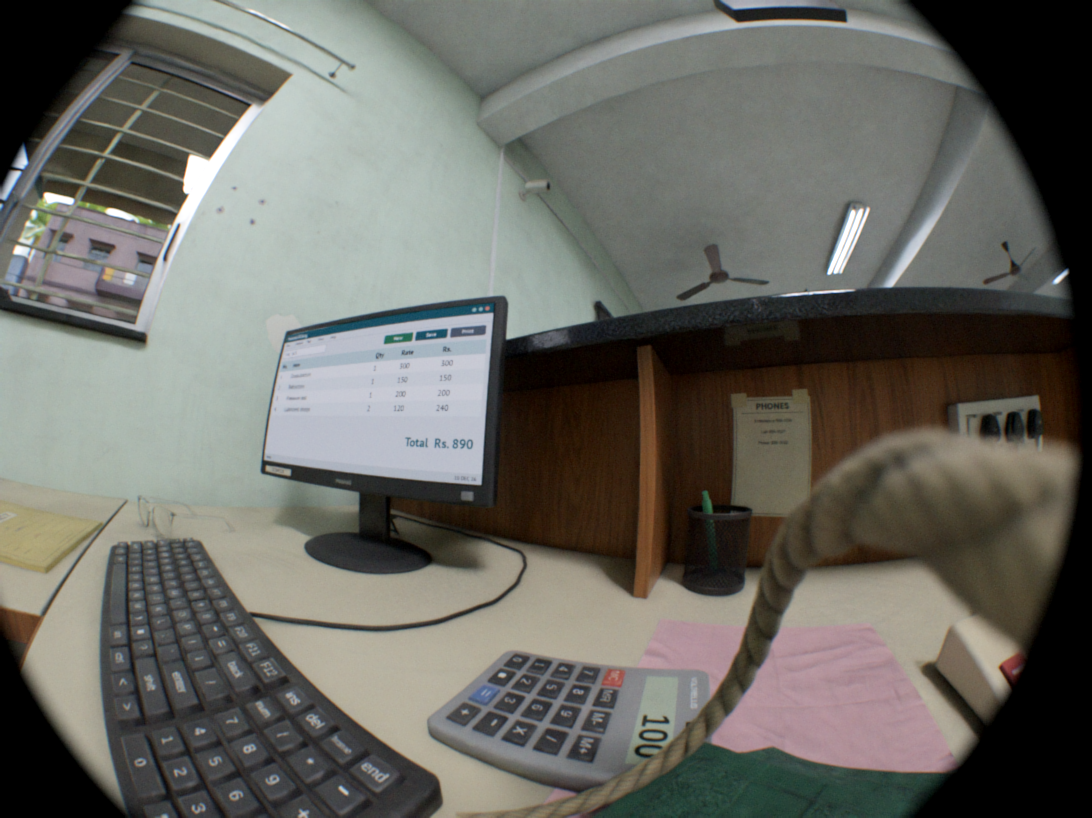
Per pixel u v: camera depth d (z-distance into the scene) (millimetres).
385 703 136
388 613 258
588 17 814
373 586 315
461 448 372
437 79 1095
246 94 500
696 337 313
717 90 1092
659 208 2325
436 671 180
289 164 625
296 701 95
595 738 101
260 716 75
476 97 1365
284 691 99
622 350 373
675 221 2454
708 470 417
